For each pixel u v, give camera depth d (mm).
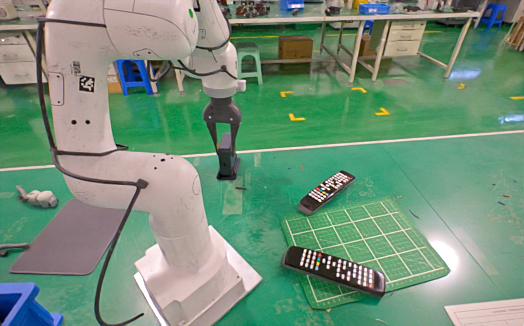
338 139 2385
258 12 2880
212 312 460
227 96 578
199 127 2564
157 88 3342
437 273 522
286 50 3970
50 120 2687
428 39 5296
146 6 284
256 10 3097
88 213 650
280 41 4062
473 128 2529
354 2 3619
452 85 3383
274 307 476
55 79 309
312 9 3261
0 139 2407
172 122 2645
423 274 521
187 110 2853
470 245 577
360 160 821
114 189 331
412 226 614
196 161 820
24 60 2769
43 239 590
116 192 331
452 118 2688
